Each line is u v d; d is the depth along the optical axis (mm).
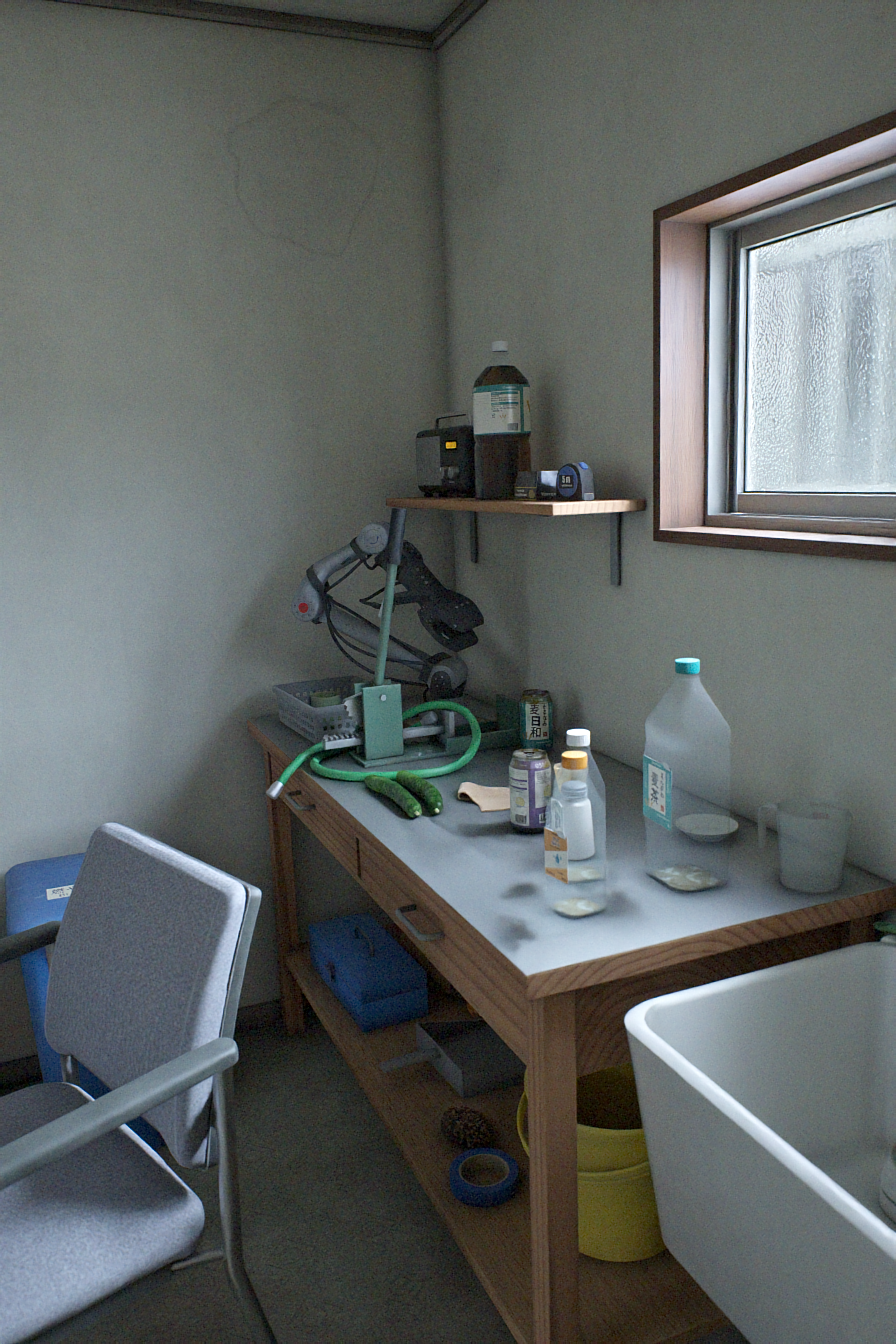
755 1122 980
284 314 2415
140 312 2293
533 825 1647
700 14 1596
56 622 2324
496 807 1773
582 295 1987
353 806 1818
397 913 1598
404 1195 2025
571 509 1803
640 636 1927
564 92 1971
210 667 2474
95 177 2217
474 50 2287
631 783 1892
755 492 1798
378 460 2557
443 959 1538
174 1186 1384
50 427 2258
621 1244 1526
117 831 1588
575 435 2065
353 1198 2022
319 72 2363
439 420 2603
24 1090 1603
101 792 2419
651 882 1444
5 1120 1496
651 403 1819
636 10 1741
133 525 2356
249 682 2516
